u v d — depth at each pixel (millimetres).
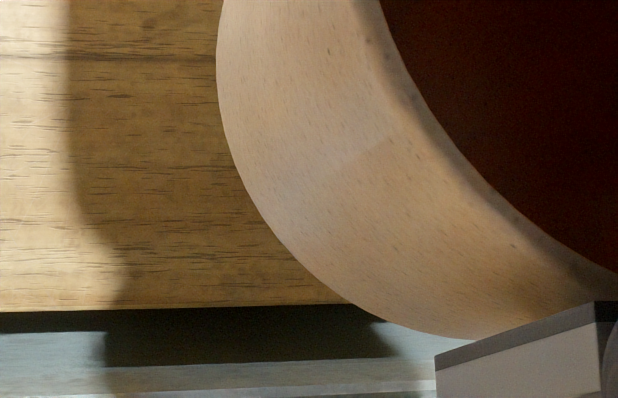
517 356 102
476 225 109
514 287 118
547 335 97
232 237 473
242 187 470
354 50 108
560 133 195
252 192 169
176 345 520
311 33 119
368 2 105
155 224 464
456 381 115
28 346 510
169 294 470
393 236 129
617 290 107
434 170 106
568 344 93
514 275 114
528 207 192
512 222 106
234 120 164
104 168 456
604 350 89
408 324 169
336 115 121
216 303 476
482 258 115
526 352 100
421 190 112
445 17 193
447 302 140
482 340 109
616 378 81
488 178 191
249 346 524
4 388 438
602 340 89
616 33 199
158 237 465
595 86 197
